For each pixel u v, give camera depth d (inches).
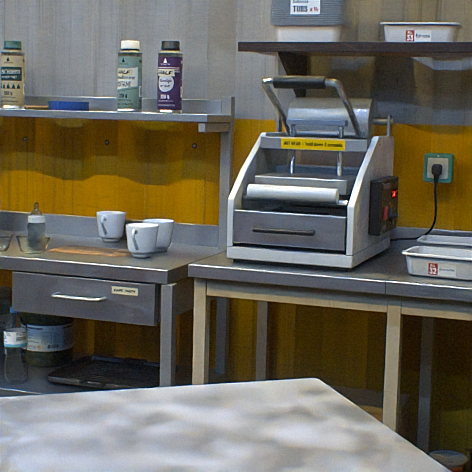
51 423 32.33
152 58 113.14
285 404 35.13
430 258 85.26
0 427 31.80
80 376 105.04
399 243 102.94
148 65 113.40
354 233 86.99
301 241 88.03
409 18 101.31
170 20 111.77
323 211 96.46
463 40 100.96
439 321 104.56
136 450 30.01
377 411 95.63
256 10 108.30
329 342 109.01
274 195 89.00
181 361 113.94
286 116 96.14
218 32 109.09
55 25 116.66
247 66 109.27
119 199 114.85
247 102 109.67
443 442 105.61
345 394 101.31
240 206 91.86
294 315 108.62
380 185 90.93
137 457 29.41
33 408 33.88
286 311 108.90
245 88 109.60
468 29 100.43
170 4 111.61
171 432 31.76
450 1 101.06
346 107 91.46
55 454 29.47
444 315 83.24
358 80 104.98
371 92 103.73
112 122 114.10
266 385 37.49
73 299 95.62
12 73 110.67
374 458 29.87
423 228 102.03
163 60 103.75
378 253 99.82
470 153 101.07
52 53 116.98
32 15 116.40
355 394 101.41
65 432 31.48
